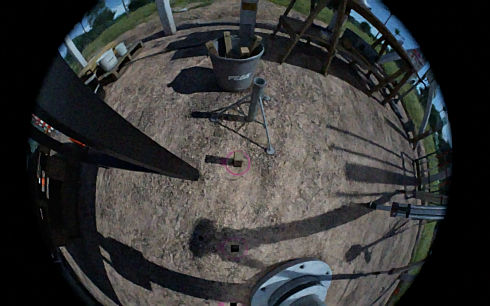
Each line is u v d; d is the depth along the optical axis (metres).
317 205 0.550
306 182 0.577
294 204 0.549
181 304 0.361
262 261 0.476
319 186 0.575
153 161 0.213
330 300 0.364
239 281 0.442
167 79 0.710
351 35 0.482
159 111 0.640
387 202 0.557
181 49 0.820
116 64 0.651
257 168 0.584
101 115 0.084
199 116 0.638
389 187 0.590
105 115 0.091
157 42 0.898
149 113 0.636
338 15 0.265
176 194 0.536
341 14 0.236
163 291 0.380
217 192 0.550
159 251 0.456
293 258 0.480
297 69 0.790
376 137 0.695
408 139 0.804
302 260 0.452
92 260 0.318
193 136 0.609
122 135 0.127
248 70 0.530
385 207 0.375
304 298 0.287
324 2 0.209
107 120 0.096
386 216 0.527
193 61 0.763
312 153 0.617
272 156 0.601
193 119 0.632
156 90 0.683
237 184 0.562
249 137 0.620
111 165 0.331
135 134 0.155
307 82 0.756
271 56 0.814
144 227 0.481
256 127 0.635
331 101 0.728
